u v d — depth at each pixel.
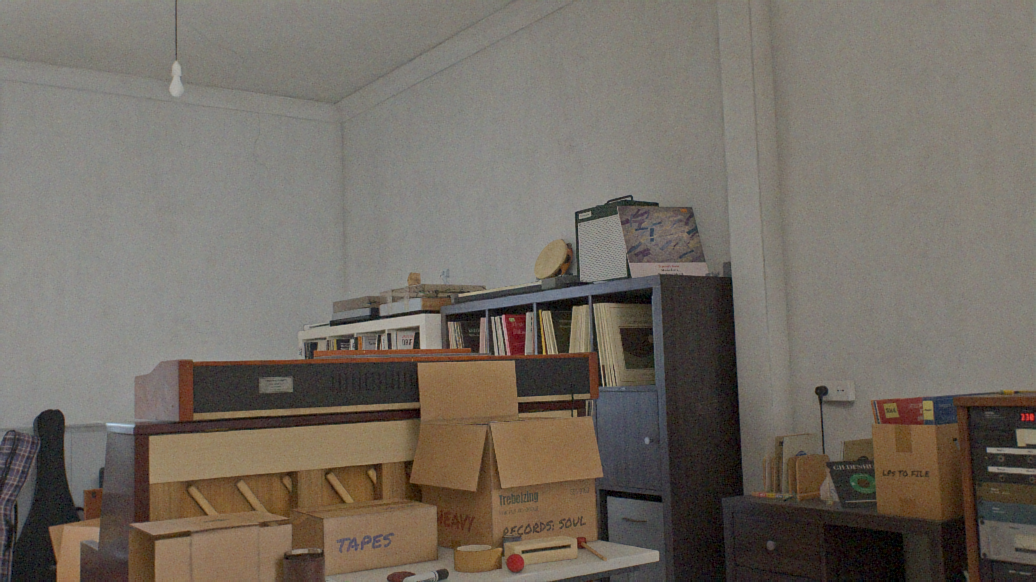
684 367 3.483
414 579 2.130
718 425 3.555
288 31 5.106
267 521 2.092
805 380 3.449
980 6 2.957
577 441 2.616
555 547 2.409
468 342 4.507
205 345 5.923
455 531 2.577
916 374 3.102
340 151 6.558
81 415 5.489
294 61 5.586
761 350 3.473
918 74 3.119
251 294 6.116
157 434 2.459
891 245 3.184
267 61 5.570
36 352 5.386
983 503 2.340
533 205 4.786
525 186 4.844
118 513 2.472
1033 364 2.805
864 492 2.937
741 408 3.542
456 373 2.829
